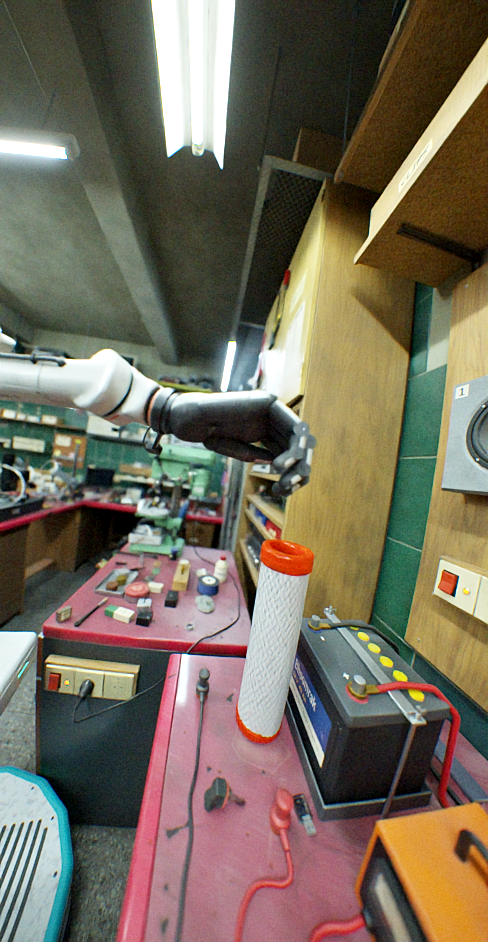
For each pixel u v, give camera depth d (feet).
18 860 1.350
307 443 0.906
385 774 0.921
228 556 4.426
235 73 2.476
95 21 2.092
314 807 0.917
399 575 2.073
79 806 2.015
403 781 0.934
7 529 4.365
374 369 2.250
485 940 0.452
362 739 0.902
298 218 2.710
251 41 2.200
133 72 2.523
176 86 1.581
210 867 0.695
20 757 2.477
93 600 2.474
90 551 8.187
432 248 1.700
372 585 2.289
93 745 2.026
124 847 1.913
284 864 0.722
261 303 4.357
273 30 2.106
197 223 4.679
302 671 1.335
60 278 6.760
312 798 0.945
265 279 3.757
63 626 2.014
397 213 1.509
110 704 2.039
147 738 2.080
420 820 0.654
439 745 1.211
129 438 10.136
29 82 2.618
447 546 1.630
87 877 1.671
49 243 5.482
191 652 2.115
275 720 1.190
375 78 2.336
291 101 2.679
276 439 1.049
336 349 2.205
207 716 1.313
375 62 2.214
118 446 10.620
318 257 2.173
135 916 0.568
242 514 4.698
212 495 9.690
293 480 0.868
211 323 8.293
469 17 1.064
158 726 1.216
